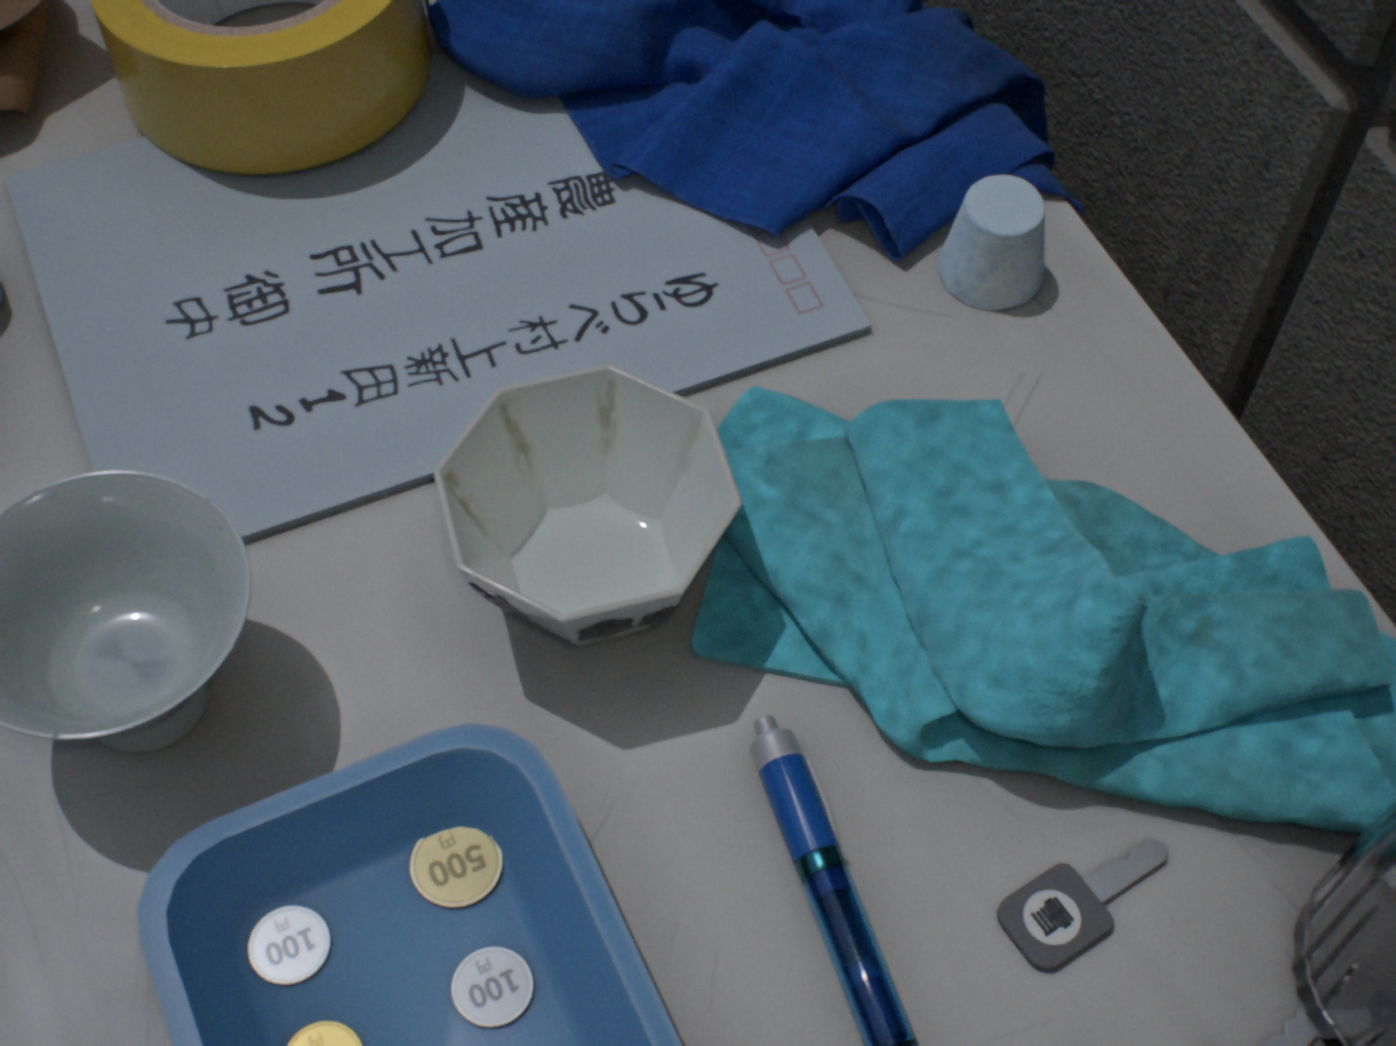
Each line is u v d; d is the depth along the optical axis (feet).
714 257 2.129
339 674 1.843
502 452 1.841
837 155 2.157
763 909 1.713
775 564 1.850
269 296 2.092
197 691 1.730
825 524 1.888
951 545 1.827
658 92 2.267
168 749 1.797
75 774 1.782
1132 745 1.770
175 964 1.595
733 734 1.811
